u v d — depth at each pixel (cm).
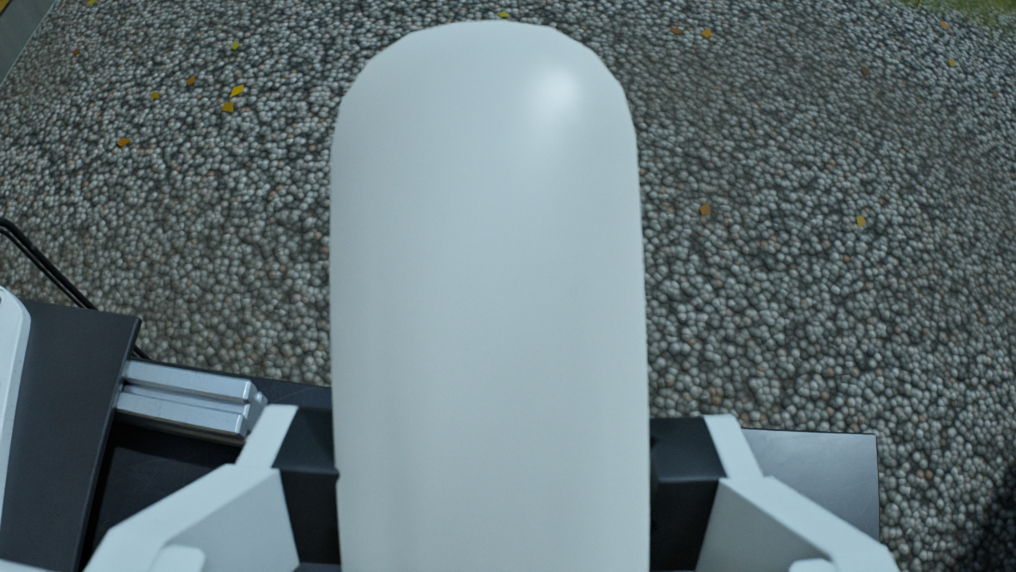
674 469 8.6
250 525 8.1
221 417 32.0
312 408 9.8
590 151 8.3
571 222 8.2
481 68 8.4
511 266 8.2
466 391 8.1
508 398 8.1
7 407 30.5
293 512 8.7
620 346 8.3
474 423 8.1
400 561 7.9
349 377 8.4
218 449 34.3
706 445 9.1
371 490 8.0
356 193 8.5
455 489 8.0
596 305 8.1
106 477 33.2
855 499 32.6
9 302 33.4
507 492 8.0
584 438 8.0
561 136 8.3
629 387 8.3
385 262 8.2
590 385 8.1
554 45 8.7
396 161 8.3
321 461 8.6
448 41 8.7
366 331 8.2
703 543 8.8
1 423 29.9
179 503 7.5
